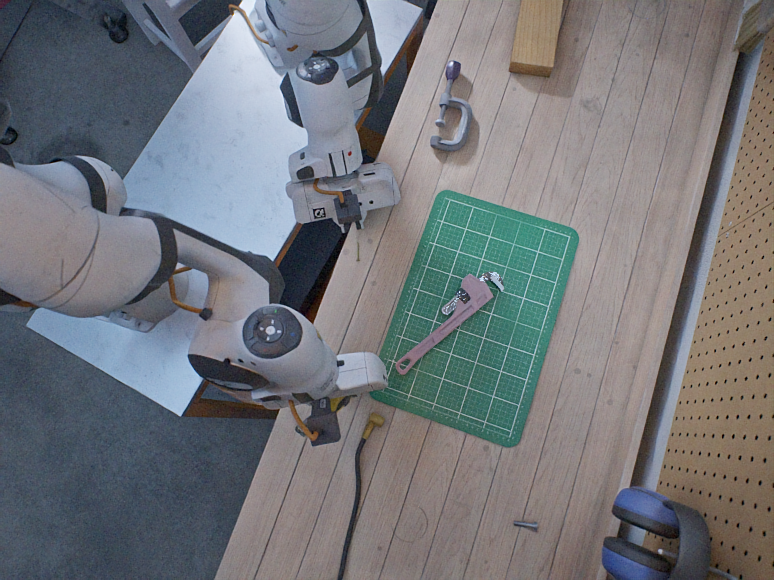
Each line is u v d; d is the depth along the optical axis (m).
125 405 2.019
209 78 1.268
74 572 1.900
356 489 1.052
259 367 0.704
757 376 0.710
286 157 1.215
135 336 1.141
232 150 1.225
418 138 1.219
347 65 0.987
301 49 1.206
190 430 1.988
